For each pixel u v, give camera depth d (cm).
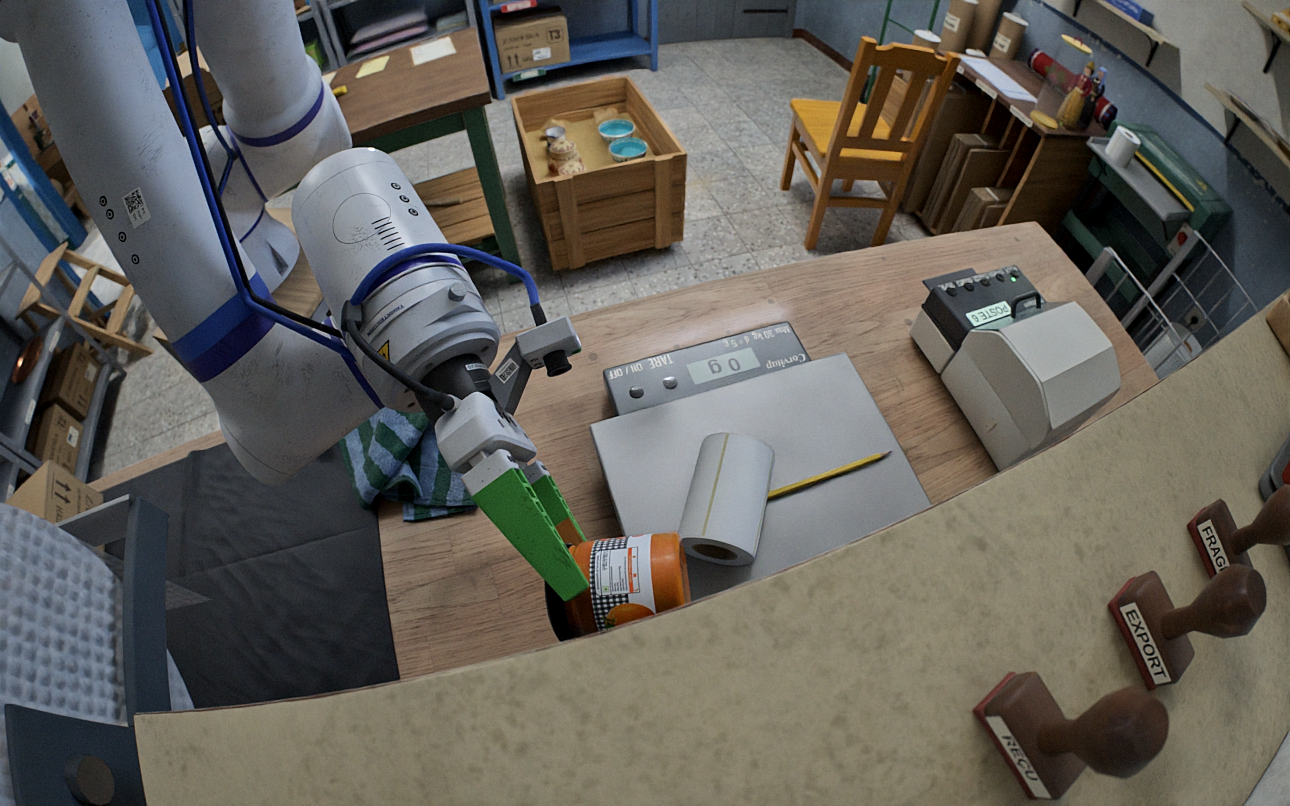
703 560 49.8
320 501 59.3
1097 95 122.4
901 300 75.5
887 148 165.5
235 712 13.2
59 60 14.1
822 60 315.8
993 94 144.4
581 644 15.3
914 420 64.9
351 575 54.7
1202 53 89.5
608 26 297.4
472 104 129.8
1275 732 9.9
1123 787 11.1
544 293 196.3
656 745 13.7
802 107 188.9
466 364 32.3
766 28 326.0
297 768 12.5
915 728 13.6
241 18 34.2
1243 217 102.3
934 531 16.9
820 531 51.1
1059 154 142.8
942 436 63.6
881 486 53.4
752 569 49.3
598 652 15.2
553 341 32.4
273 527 57.2
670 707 14.3
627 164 165.0
